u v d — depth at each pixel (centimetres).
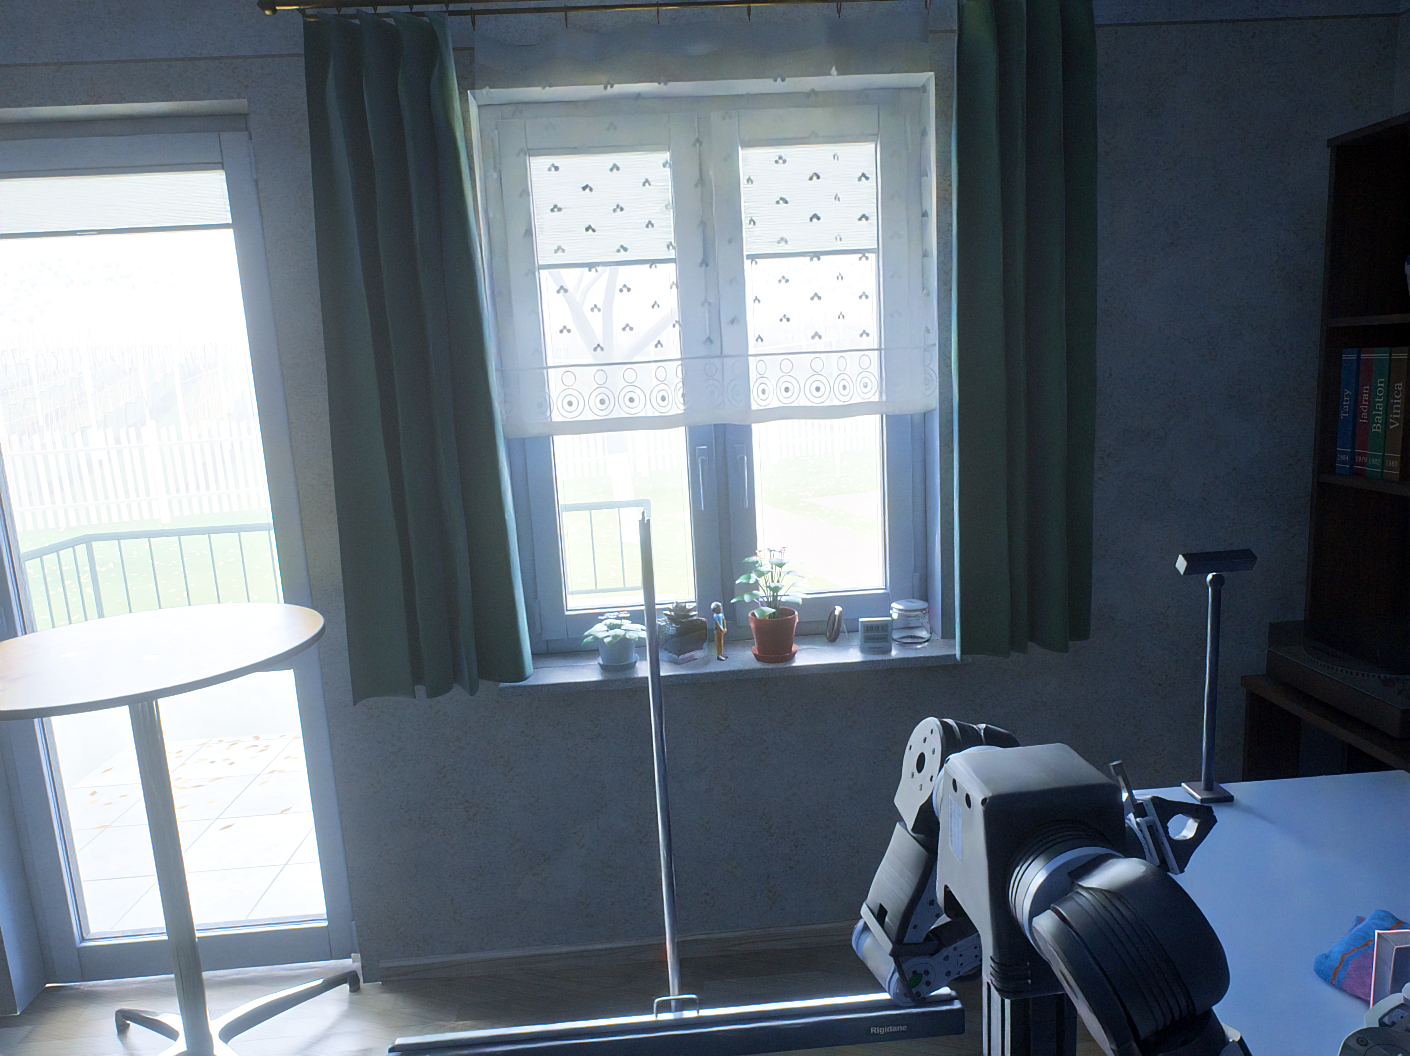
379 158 200.8
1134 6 226.7
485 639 229.7
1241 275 239.5
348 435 215.7
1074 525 231.3
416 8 216.7
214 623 220.1
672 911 181.9
